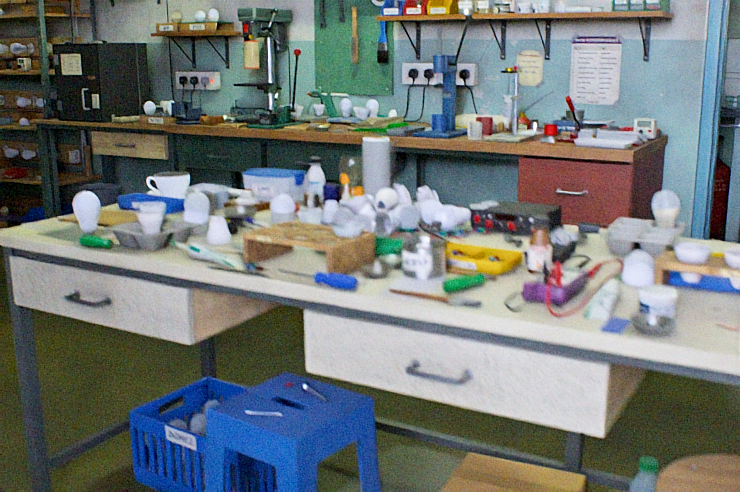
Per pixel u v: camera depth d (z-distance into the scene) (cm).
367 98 404.9
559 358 127.5
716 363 114.1
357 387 294.4
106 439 223.7
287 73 425.3
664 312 127.5
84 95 427.2
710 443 249.9
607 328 123.8
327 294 145.3
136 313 173.3
